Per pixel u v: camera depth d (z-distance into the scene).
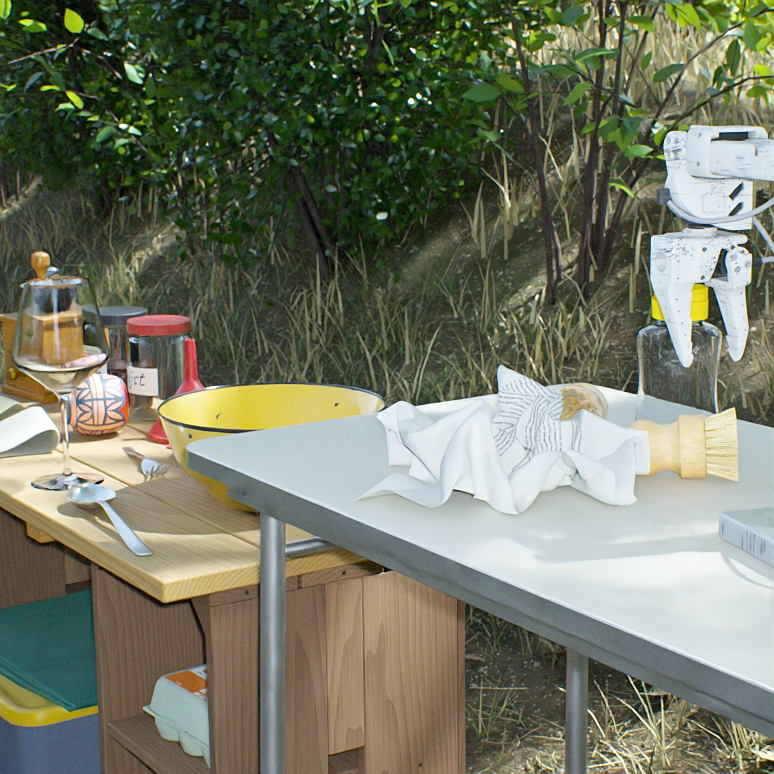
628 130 2.797
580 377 3.062
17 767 1.960
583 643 1.067
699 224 1.277
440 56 3.927
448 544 1.158
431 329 3.463
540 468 1.247
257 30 3.412
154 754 1.825
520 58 3.129
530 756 2.364
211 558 1.666
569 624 1.030
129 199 4.932
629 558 1.122
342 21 3.372
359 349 3.544
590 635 1.014
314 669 1.714
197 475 1.808
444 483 1.230
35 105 4.828
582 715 1.684
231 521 1.794
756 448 1.417
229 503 1.830
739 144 1.189
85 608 2.251
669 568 1.099
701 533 1.176
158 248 4.576
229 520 1.798
